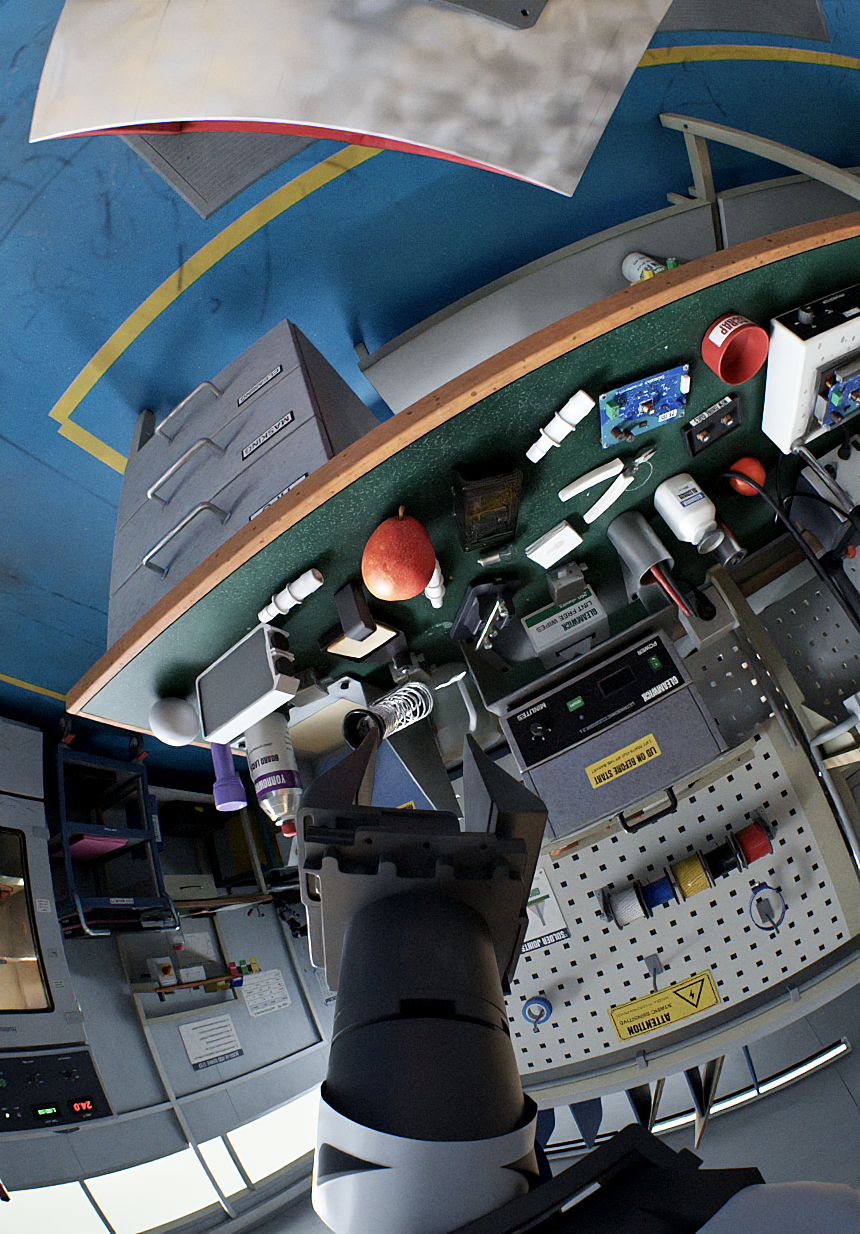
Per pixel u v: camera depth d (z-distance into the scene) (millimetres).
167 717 558
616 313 346
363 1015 111
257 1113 1879
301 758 920
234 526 520
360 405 841
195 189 573
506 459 464
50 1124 626
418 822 172
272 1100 2038
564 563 665
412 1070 89
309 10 96
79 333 710
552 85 173
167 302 758
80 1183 709
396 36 127
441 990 118
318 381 624
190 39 88
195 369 924
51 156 351
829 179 378
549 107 190
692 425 487
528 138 213
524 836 185
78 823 1575
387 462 419
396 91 166
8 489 901
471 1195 56
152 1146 1204
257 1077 2095
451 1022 106
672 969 674
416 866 165
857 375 369
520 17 116
